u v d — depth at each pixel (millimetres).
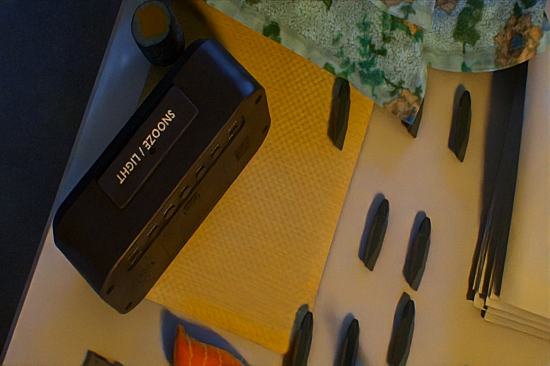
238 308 549
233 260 556
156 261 532
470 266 546
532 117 534
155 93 506
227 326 547
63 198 578
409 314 534
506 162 552
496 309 530
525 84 562
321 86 579
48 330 558
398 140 569
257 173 569
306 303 547
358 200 562
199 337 549
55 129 1391
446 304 542
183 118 496
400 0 553
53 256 569
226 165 536
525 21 543
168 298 554
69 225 490
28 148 1387
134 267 507
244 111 507
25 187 1373
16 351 557
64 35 1428
